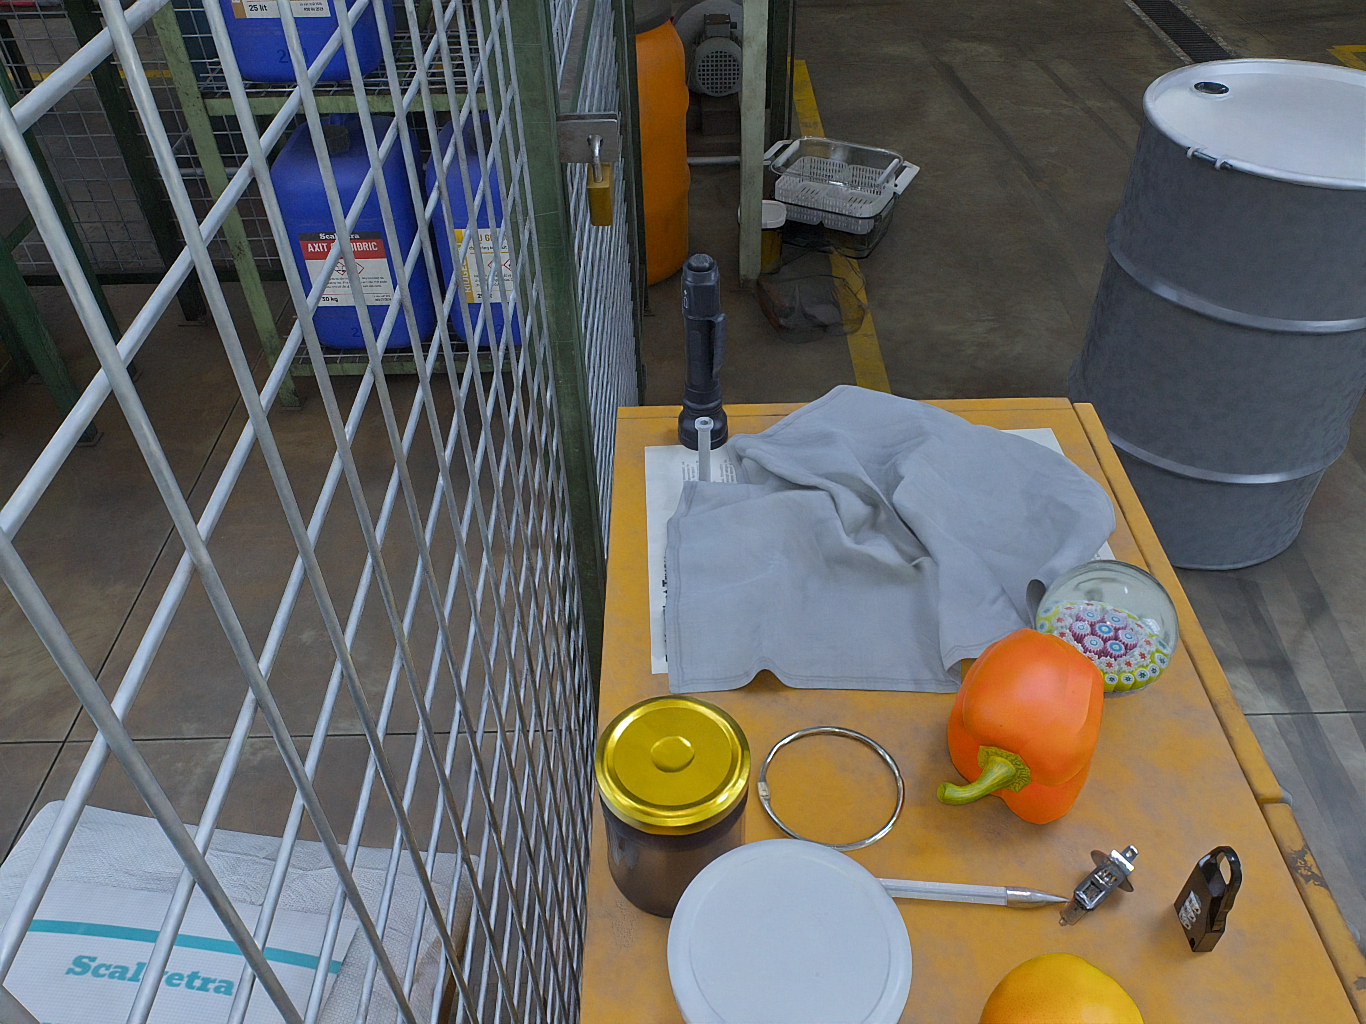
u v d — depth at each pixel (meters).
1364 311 1.584
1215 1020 0.470
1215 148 1.568
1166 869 0.523
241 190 0.281
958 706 0.540
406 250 2.141
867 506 0.699
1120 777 0.563
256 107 1.899
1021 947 0.496
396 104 0.425
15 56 3.613
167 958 0.230
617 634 0.642
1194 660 0.625
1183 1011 0.473
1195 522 1.867
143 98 0.224
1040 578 0.616
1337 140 1.582
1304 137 1.592
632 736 0.477
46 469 0.194
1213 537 1.881
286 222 2.087
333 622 0.333
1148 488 1.868
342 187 2.028
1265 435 1.728
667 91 2.415
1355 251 1.509
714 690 0.608
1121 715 0.592
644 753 0.471
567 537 1.032
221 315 0.259
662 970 0.490
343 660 0.344
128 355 0.223
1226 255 1.571
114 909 0.882
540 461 0.805
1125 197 1.744
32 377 2.429
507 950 0.641
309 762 0.324
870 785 0.561
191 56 3.100
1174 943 0.496
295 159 2.035
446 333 0.497
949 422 0.768
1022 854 0.531
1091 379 1.900
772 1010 0.358
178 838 0.230
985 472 0.743
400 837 0.418
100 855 0.938
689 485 0.720
